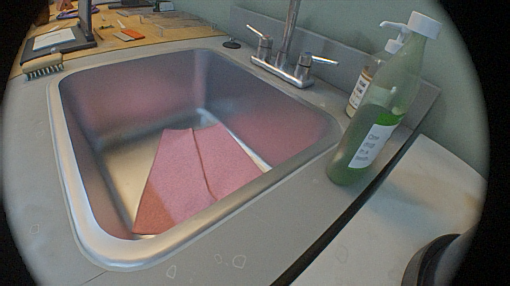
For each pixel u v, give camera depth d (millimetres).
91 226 182
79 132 381
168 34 634
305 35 481
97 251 167
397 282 176
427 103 344
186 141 542
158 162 491
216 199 432
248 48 605
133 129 551
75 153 249
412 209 242
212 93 609
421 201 252
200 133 585
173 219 393
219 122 619
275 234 203
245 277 171
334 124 355
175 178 463
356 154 222
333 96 439
